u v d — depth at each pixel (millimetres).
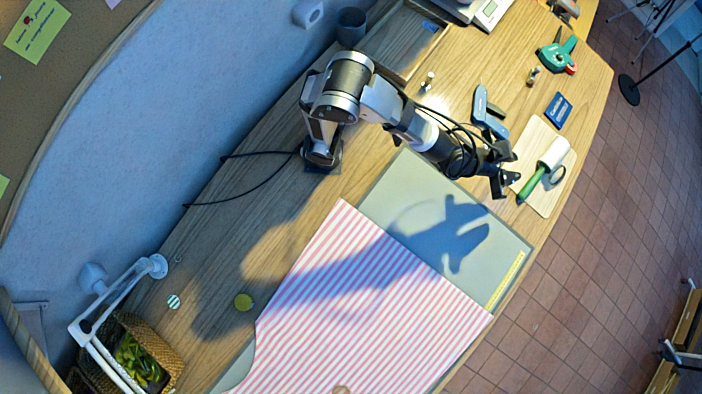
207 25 571
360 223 882
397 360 827
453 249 876
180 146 773
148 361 769
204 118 788
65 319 672
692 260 1696
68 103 377
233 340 843
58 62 318
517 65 967
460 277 864
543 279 1716
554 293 1701
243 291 864
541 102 947
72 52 331
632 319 1650
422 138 577
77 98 389
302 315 847
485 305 851
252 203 900
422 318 844
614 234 1749
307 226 890
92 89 427
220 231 889
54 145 412
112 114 506
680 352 1381
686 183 1804
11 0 178
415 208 893
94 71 389
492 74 960
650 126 1878
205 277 869
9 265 405
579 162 916
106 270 770
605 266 1718
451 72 959
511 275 862
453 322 841
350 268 866
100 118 483
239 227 890
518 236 879
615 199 1787
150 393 787
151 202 804
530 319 1682
